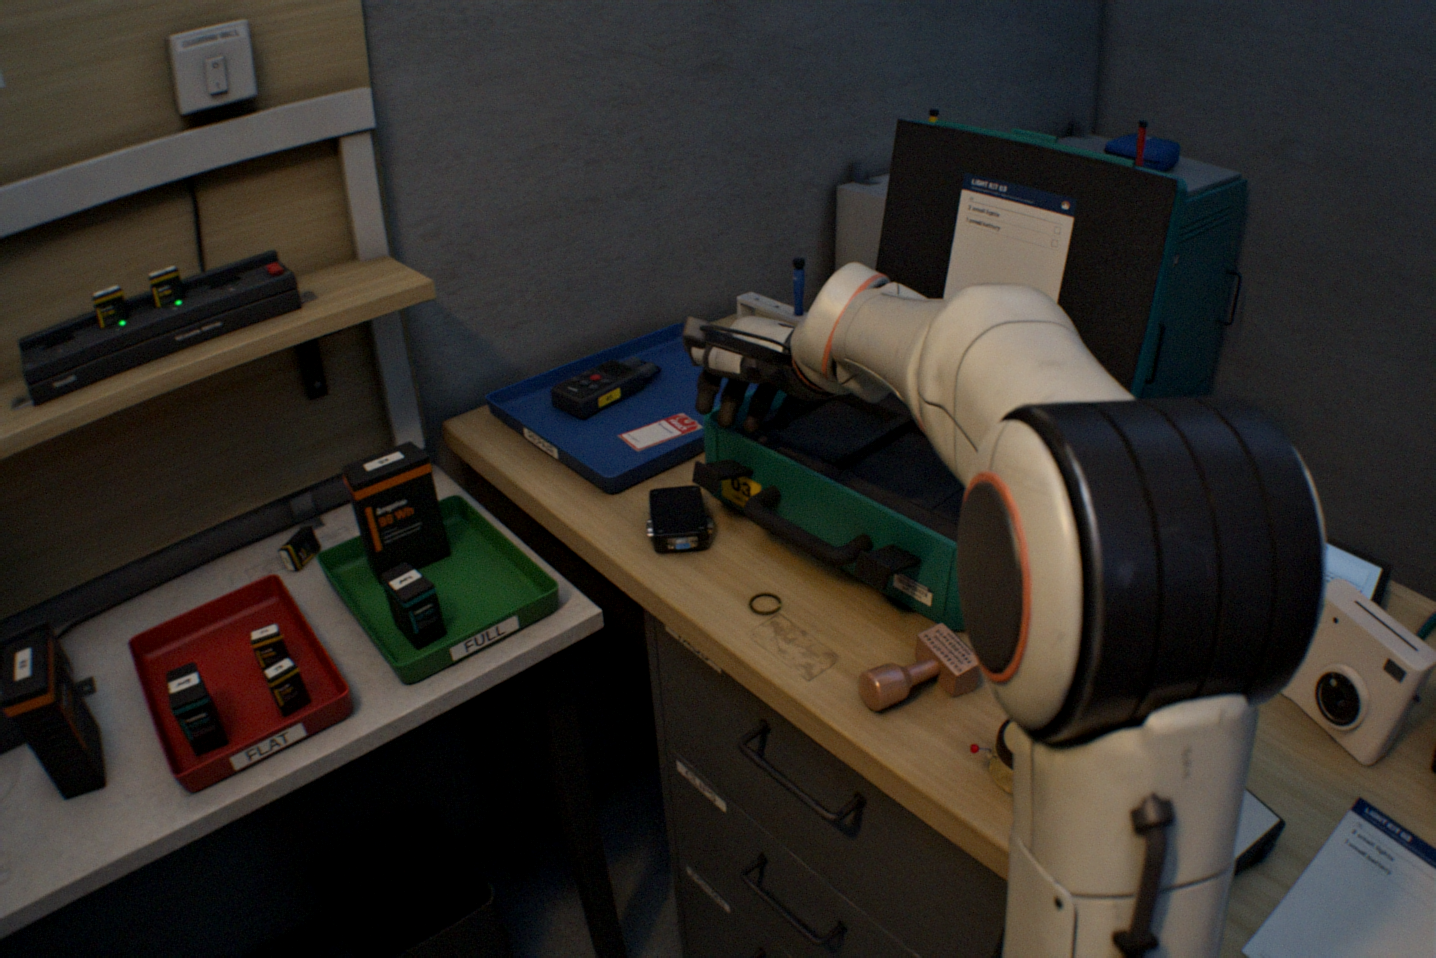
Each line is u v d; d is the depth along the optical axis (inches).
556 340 52.62
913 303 18.44
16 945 40.13
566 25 44.76
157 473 38.55
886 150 65.57
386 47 38.89
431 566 41.14
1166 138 80.03
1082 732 9.42
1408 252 65.05
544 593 39.17
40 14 27.39
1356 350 72.28
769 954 43.65
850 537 35.32
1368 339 70.94
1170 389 74.89
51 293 32.06
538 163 47.19
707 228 57.03
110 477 36.87
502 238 47.57
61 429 29.03
